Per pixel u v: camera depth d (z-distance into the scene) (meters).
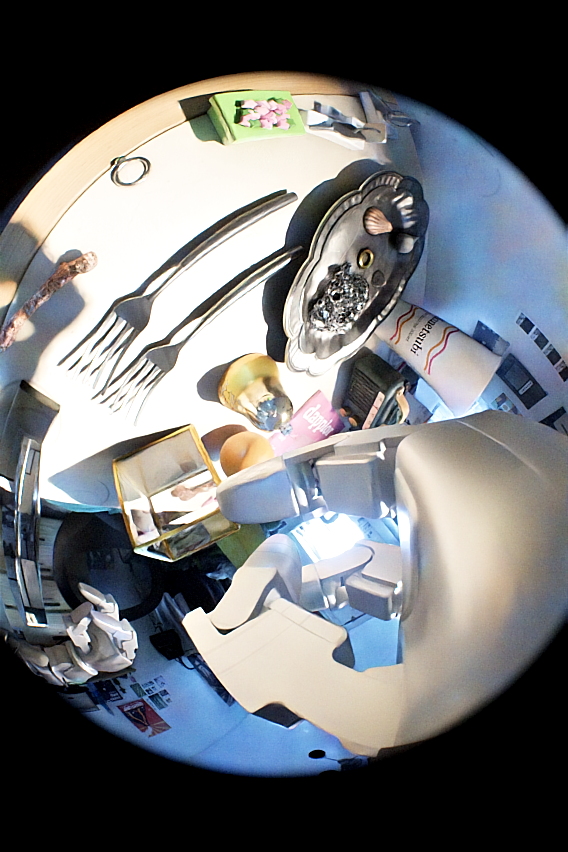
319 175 0.089
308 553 2.580
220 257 0.118
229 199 0.086
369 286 0.211
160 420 0.190
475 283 0.263
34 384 0.083
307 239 0.137
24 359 0.067
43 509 0.803
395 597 0.059
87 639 0.088
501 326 0.270
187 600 1.543
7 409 0.069
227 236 0.100
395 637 1.210
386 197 0.116
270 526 1.738
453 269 0.290
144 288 0.104
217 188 0.076
